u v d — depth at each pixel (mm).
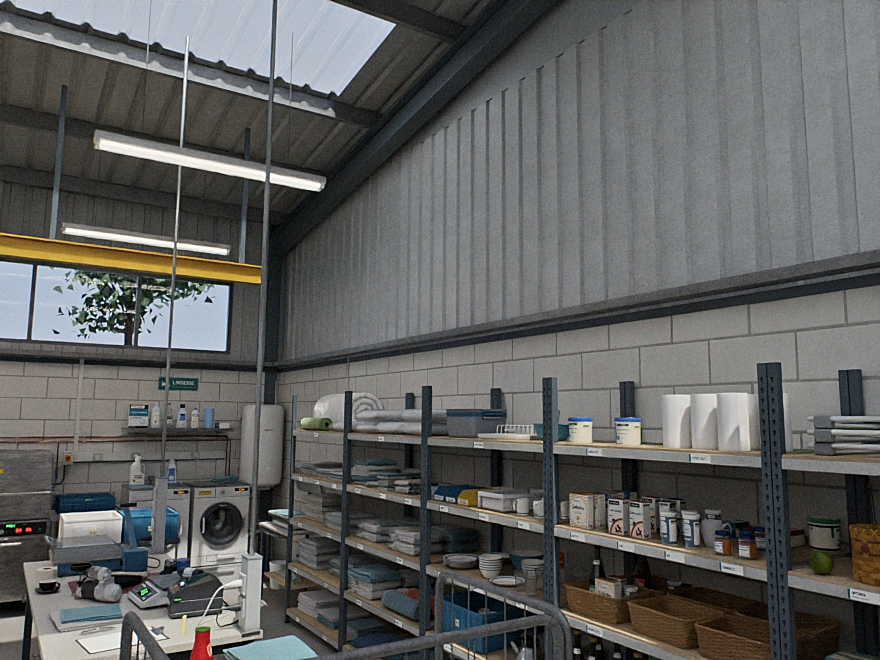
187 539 7312
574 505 3367
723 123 3586
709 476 3419
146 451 7812
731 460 2635
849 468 2272
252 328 8662
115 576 3970
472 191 5479
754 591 3175
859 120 2985
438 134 5965
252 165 4905
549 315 4323
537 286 4705
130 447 7727
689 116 3771
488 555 4133
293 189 8052
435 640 1275
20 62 5557
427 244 5981
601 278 4205
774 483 2482
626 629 3064
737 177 3468
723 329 3413
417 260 6106
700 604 3068
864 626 2725
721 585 3317
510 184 5047
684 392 3578
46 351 7276
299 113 6536
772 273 3087
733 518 3291
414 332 6054
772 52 3357
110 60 5364
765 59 3386
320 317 7901
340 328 7379
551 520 3441
